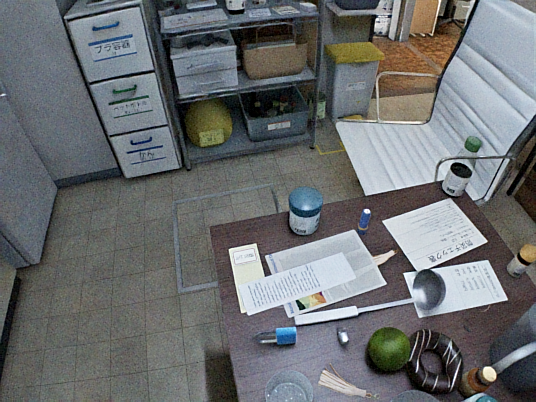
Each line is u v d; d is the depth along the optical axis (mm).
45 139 1655
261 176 1901
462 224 748
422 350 536
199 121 1828
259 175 1907
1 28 1216
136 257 1555
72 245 1607
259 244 735
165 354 1244
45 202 1652
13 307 1352
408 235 735
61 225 1698
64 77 1457
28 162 1530
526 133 971
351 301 637
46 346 1249
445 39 3318
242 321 617
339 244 727
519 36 953
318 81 1716
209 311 1368
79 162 1815
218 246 735
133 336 1293
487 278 649
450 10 3772
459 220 757
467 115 1235
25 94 1454
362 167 1300
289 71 1698
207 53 1509
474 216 765
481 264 673
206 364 1218
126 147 1742
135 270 1507
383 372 541
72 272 1499
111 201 1807
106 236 1643
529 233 1561
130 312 1365
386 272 676
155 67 1491
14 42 1273
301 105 2011
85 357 1226
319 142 2093
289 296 647
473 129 1213
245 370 555
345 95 2100
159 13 1526
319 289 656
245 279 676
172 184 1881
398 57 2951
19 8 1185
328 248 722
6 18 1195
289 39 1716
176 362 1223
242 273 686
